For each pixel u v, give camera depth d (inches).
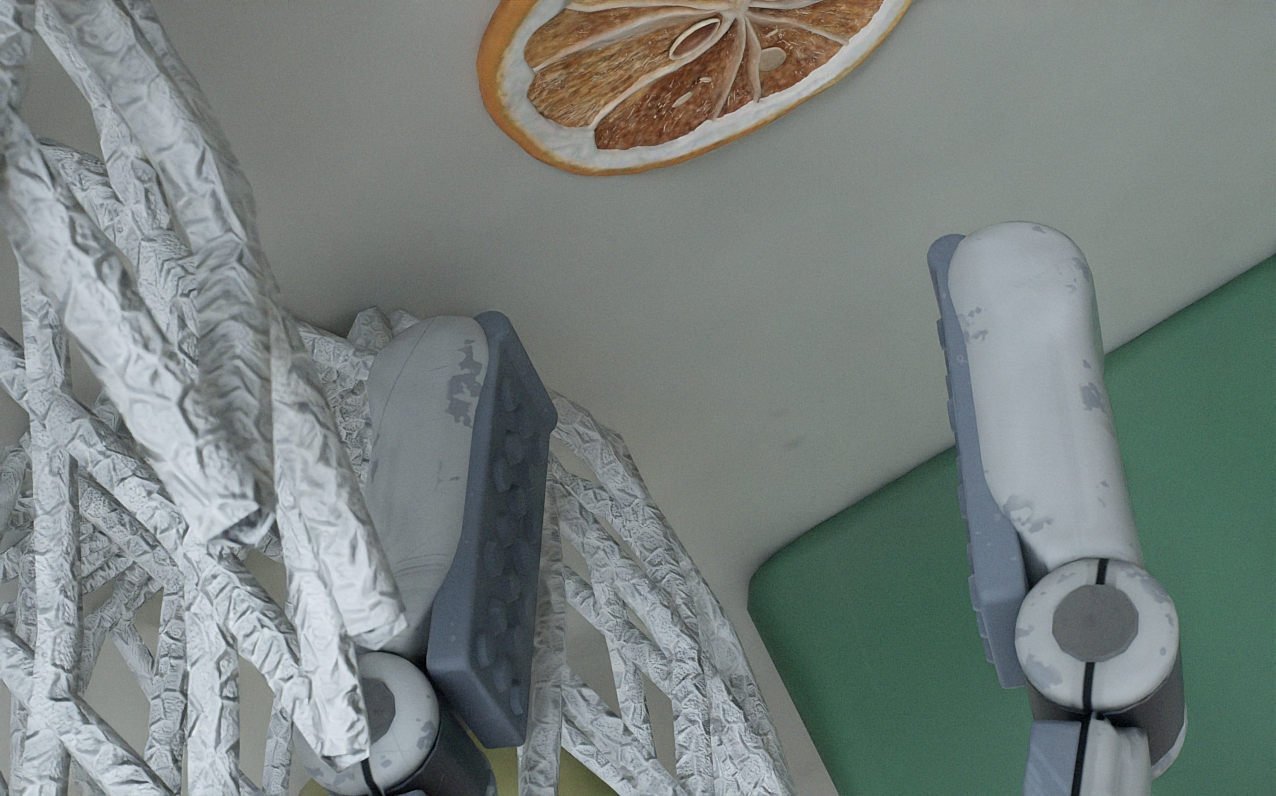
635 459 11.76
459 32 7.43
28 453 8.18
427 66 7.53
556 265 9.32
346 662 4.83
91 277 3.41
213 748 5.32
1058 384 6.09
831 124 9.28
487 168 8.34
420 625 6.23
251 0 6.74
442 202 8.41
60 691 5.73
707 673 8.05
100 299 3.41
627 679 10.04
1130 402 13.44
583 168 8.46
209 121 4.52
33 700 5.73
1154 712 5.58
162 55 4.75
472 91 7.80
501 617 6.38
